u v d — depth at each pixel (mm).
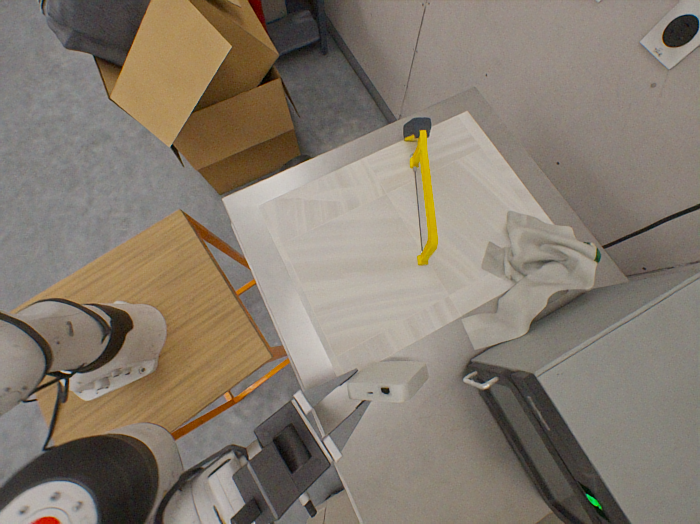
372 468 487
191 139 1285
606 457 322
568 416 333
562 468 357
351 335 544
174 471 311
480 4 933
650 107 665
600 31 685
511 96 981
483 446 496
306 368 531
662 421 331
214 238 908
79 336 461
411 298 563
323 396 378
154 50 964
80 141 1862
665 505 309
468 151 653
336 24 1947
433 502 474
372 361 532
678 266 757
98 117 1912
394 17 1357
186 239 720
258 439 334
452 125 673
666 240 756
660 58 610
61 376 478
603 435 327
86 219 1713
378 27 1514
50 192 1762
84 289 687
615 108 727
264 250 593
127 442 237
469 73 1101
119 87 1046
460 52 1095
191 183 1776
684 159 652
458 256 586
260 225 608
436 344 542
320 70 2015
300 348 540
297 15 1940
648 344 354
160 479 264
